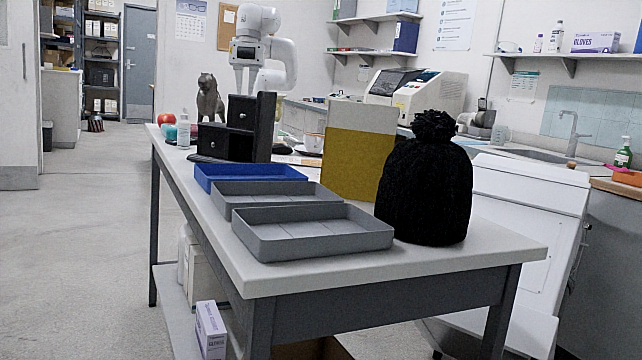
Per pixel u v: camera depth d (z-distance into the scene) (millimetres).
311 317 748
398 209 857
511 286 953
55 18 5898
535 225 1525
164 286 1943
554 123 2714
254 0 4674
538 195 1561
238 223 779
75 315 2041
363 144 1083
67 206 3436
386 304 815
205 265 1730
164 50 4413
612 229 1816
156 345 1894
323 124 4096
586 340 1913
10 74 3460
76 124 5396
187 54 4516
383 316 819
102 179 4269
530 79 2873
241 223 764
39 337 1858
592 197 1890
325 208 914
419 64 3874
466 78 3239
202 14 4484
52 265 2483
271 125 1328
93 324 1989
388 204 878
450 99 3222
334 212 927
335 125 1085
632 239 1747
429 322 1576
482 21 3234
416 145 881
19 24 3411
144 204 3683
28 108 3572
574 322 1962
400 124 3171
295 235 813
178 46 4460
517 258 891
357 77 4805
